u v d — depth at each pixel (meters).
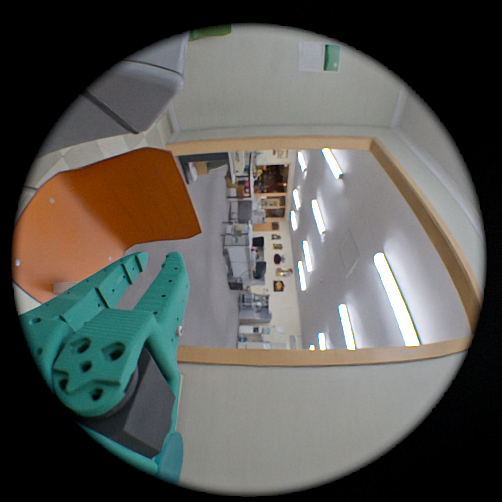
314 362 0.790
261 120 2.226
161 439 0.057
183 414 0.717
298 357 0.806
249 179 5.504
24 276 0.414
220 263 4.985
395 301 2.160
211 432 0.678
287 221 12.565
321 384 0.753
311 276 6.751
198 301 3.285
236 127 2.289
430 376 0.715
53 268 0.517
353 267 3.541
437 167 1.563
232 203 7.013
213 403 0.737
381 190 2.577
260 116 2.191
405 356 0.766
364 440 0.620
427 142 1.648
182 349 0.852
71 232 0.588
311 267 6.675
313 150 6.134
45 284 0.485
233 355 0.827
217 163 2.912
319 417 0.686
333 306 4.592
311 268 6.649
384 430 0.629
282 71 1.819
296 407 0.713
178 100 2.061
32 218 0.439
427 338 1.743
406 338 1.932
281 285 9.905
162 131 2.042
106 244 0.740
